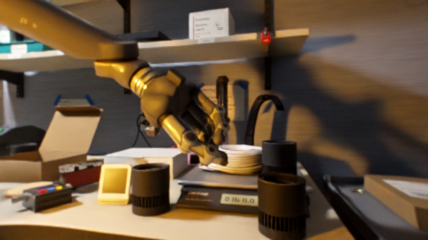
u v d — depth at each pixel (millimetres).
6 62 1096
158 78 442
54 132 938
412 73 919
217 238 380
